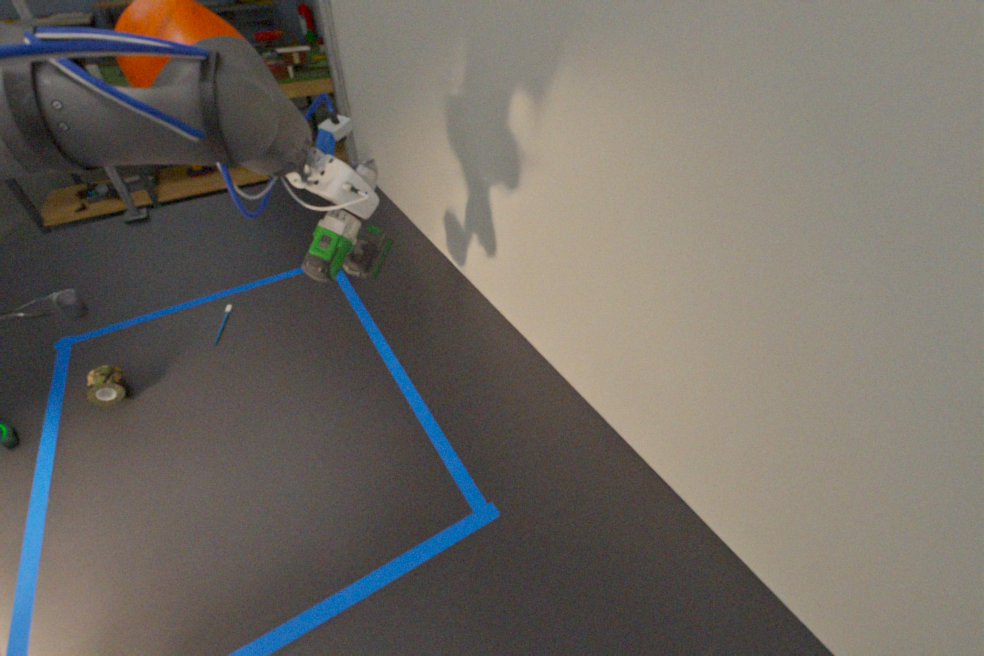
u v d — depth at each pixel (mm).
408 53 901
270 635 508
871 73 298
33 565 554
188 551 576
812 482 450
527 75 610
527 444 711
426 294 1001
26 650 485
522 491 650
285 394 779
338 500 635
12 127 360
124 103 360
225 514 615
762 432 483
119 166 3647
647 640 511
